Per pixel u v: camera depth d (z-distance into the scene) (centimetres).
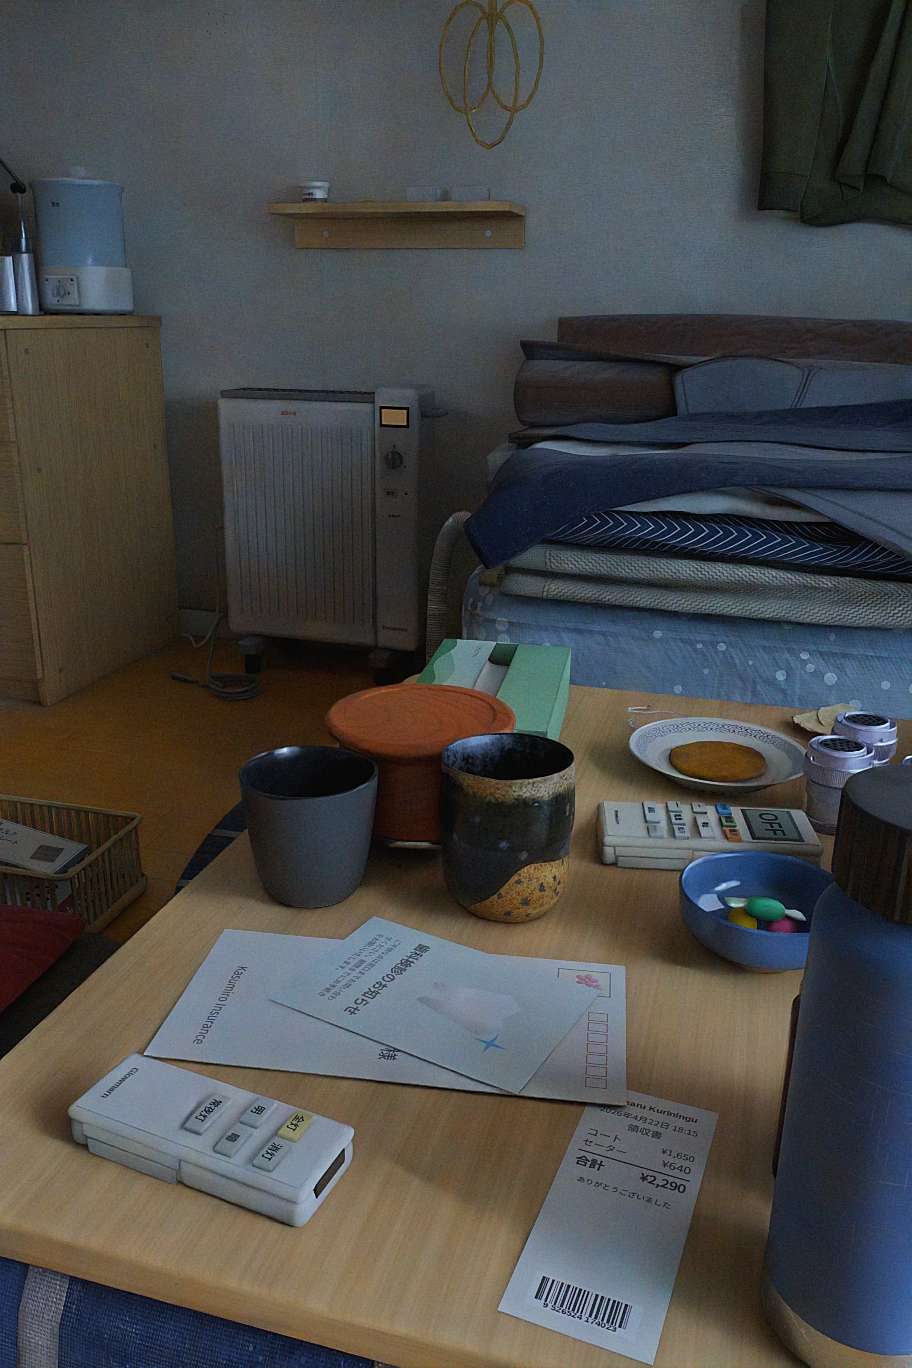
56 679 217.0
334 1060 54.2
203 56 222.1
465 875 65.0
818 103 187.9
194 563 258.8
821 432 150.4
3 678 218.9
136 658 244.3
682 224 207.0
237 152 226.2
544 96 206.9
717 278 208.2
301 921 66.7
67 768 187.0
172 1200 45.8
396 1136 49.5
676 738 93.4
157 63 225.1
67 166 220.7
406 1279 42.2
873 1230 35.8
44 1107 51.0
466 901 65.9
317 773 71.9
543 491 120.1
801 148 189.9
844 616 116.5
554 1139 49.5
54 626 214.6
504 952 63.8
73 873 130.3
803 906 65.9
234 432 222.7
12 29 231.4
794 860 66.4
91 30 226.8
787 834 73.6
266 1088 52.4
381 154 218.3
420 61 211.0
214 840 155.4
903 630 122.0
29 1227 44.4
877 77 184.2
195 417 247.1
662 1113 51.1
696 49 197.5
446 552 203.3
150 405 239.1
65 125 234.6
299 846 65.2
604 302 215.2
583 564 123.3
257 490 225.3
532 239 215.3
